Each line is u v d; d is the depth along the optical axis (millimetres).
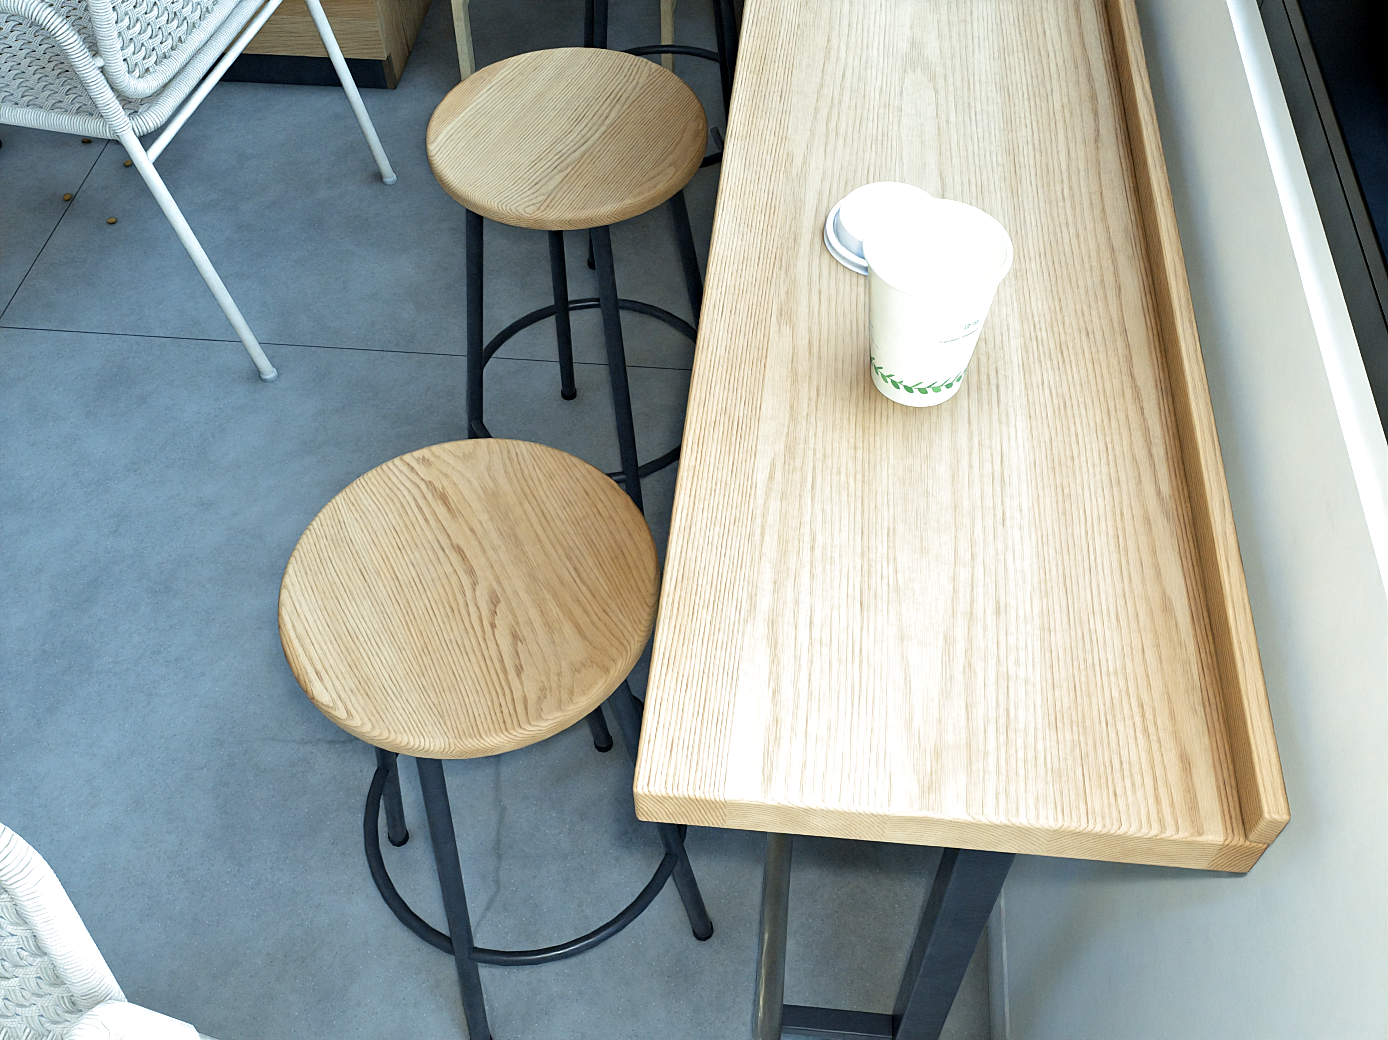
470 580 1147
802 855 1678
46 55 2046
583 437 2122
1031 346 896
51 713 1820
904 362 830
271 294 2341
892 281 776
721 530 802
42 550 1995
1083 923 1145
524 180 1484
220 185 2533
